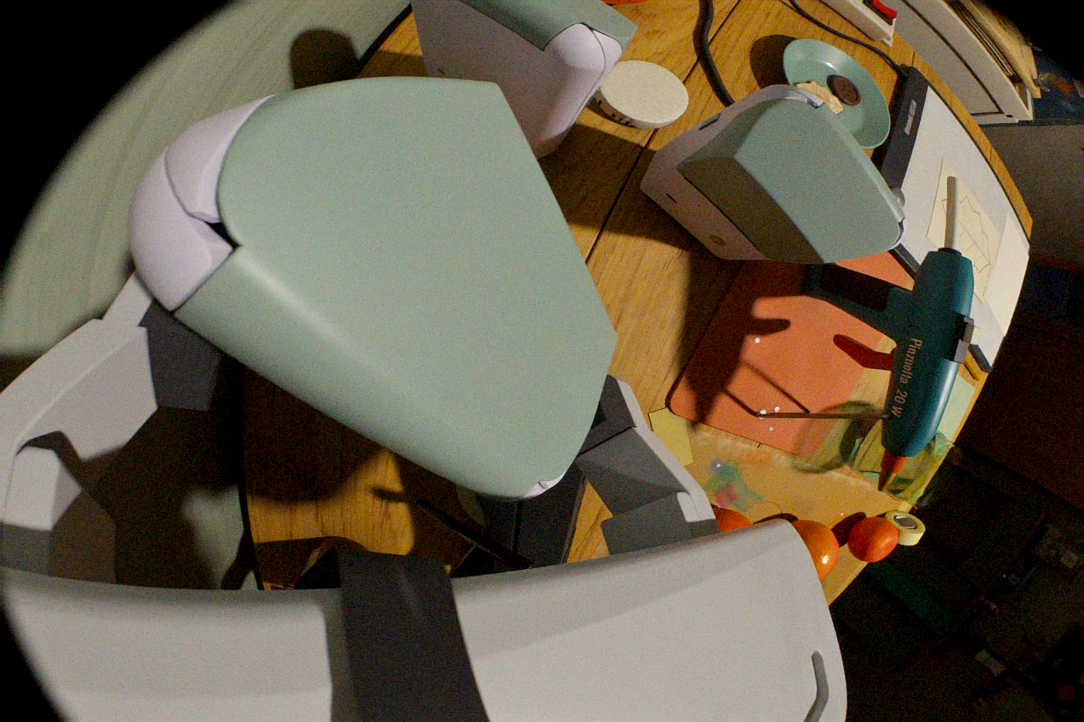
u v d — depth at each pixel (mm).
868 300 169
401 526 228
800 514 333
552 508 168
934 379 142
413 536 234
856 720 1591
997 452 1367
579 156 153
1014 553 1007
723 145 93
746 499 299
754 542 75
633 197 171
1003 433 1350
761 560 72
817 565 277
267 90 61
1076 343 980
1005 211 223
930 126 163
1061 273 1519
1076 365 970
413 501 222
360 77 95
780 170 92
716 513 269
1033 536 967
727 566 61
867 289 168
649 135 154
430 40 64
